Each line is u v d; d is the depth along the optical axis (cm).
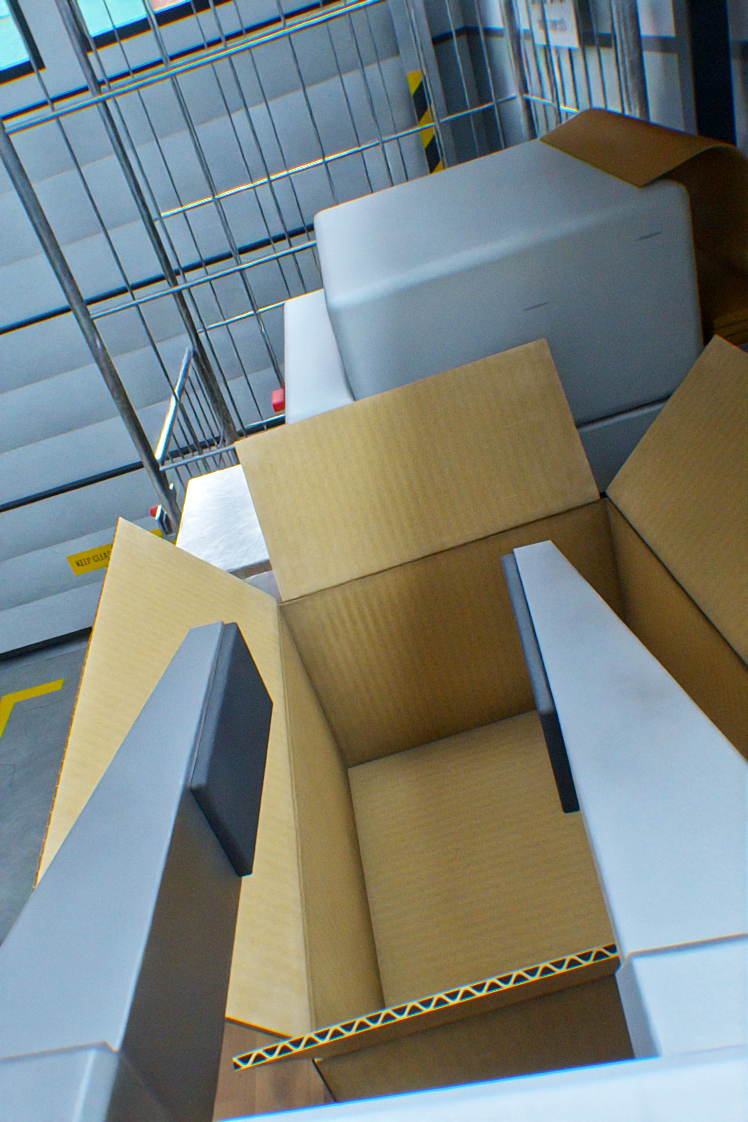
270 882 41.6
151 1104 7.8
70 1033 7.9
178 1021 8.8
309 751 57.6
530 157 88.4
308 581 64.8
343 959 46.8
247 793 11.7
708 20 89.1
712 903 7.2
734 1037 6.0
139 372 249.8
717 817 7.8
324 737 65.8
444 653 68.7
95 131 222.8
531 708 72.5
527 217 70.4
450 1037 36.2
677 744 8.6
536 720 71.5
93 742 41.7
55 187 228.7
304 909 42.3
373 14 213.9
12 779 238.1
